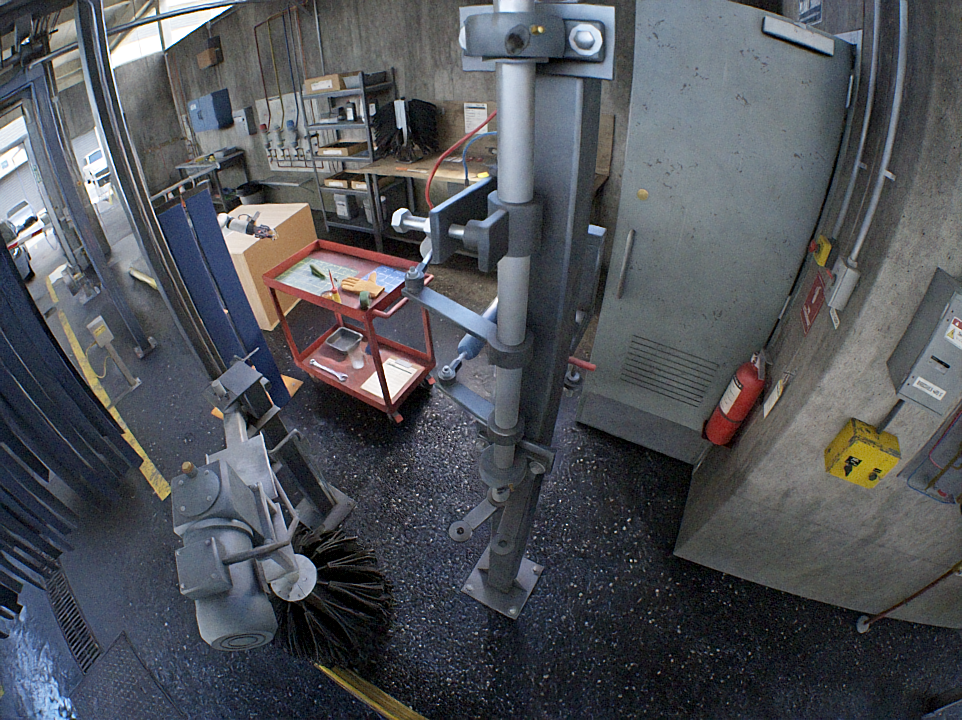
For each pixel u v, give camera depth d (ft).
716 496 4.416
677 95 3.303
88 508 5.886
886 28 1.024
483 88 9.567
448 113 10.477
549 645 4.478
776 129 2.867
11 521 2.339
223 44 12.606
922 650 2.023
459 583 5.287
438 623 4.838
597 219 10.085
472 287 10.907
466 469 6.776
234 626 1.623
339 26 10.053
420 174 9.760
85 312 12.135
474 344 2.520
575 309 2.031
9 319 2.232
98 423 3.468
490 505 2.698
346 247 7.244
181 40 13.503
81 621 4.062
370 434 7.432
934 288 1.401
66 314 12.306
